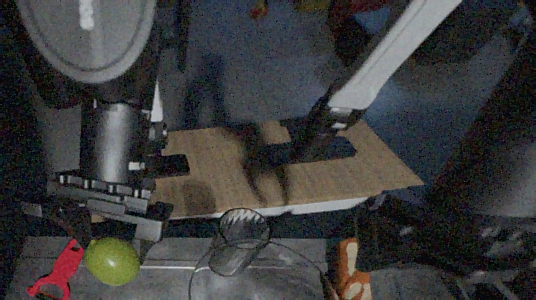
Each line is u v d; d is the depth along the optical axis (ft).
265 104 6.693
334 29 8.106
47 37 0.337
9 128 6.905
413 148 5.425
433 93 6.286
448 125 5.683
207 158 2.022
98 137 0.577
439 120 5.790
